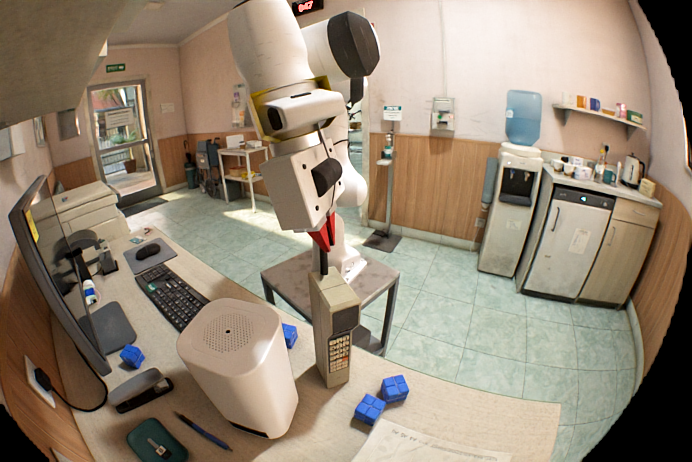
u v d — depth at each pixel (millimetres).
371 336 1078
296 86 249
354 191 715
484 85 1570
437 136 1930
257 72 246
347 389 393
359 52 285
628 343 520
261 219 2956
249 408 239
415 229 2305
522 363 893
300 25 2297
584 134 1169
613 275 866
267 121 251
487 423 259
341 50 287
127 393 297
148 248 849
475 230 1952
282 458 261
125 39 2726
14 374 112
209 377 224
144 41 3082
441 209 2095
